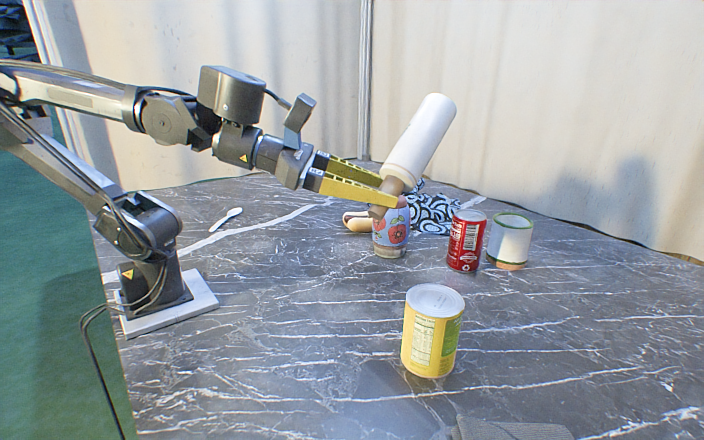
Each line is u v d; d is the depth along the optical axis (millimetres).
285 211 1027
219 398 448
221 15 1129
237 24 1176
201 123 464
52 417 1296
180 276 607
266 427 414
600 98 884
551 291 683
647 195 856
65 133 966
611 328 588
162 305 588
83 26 960
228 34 1161
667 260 807
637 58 815
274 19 1232
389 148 1543
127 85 464
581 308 636
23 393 1386
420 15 1250
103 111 473
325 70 1410
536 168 1036
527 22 970
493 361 515
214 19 1124
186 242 836
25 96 478
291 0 1248
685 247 830
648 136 822
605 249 851
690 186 783
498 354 528
